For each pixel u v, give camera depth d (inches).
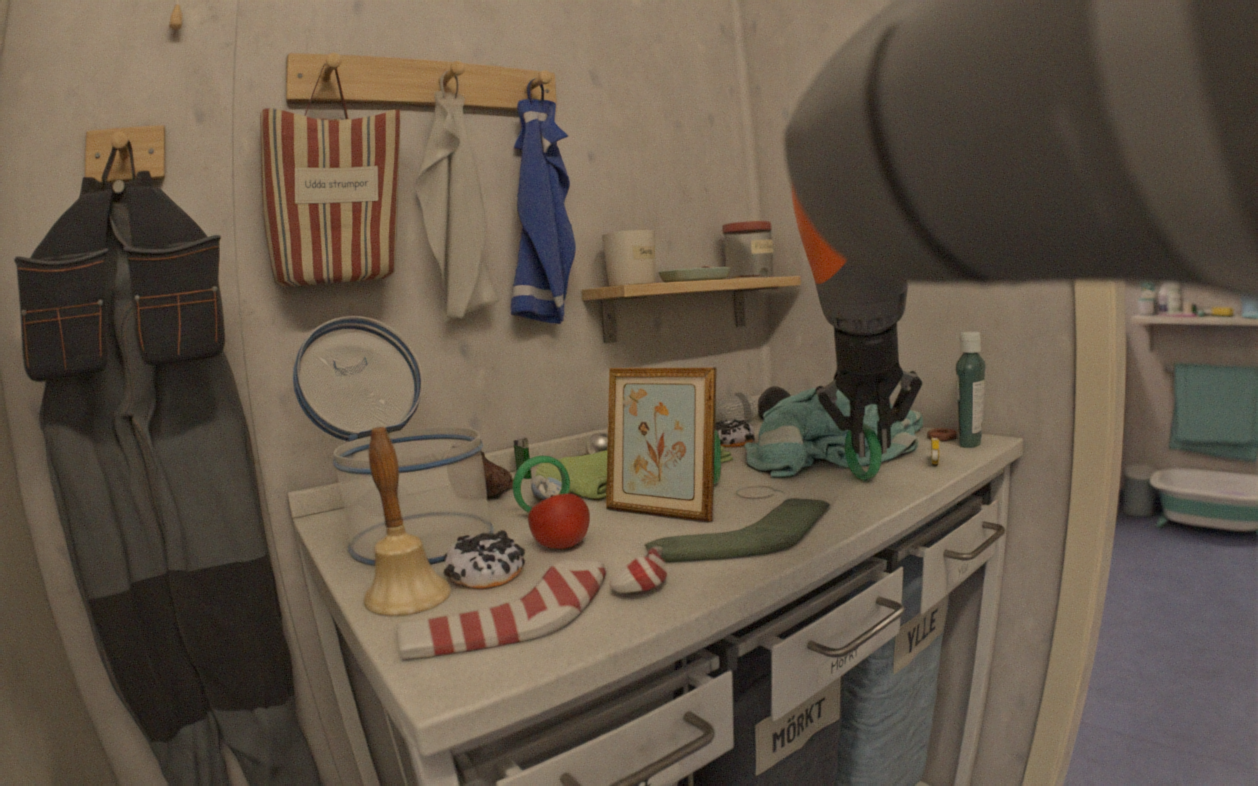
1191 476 94.78
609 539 27.08
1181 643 59.55
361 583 23.25
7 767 13.22
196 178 28.26
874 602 27.70
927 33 7.10
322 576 24.16
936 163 7.51
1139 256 5.70
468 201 35.07
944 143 7.22
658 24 45.70
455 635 18.54
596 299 43.64
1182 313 90.06
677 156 47.31
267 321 31.17
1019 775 36.98
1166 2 3.48
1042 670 35.91
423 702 15.40
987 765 39.20
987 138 6.55
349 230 30.81
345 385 31.34
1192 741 43.44
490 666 17.28
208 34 27.62
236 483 29.00
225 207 29.36
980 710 38.63
